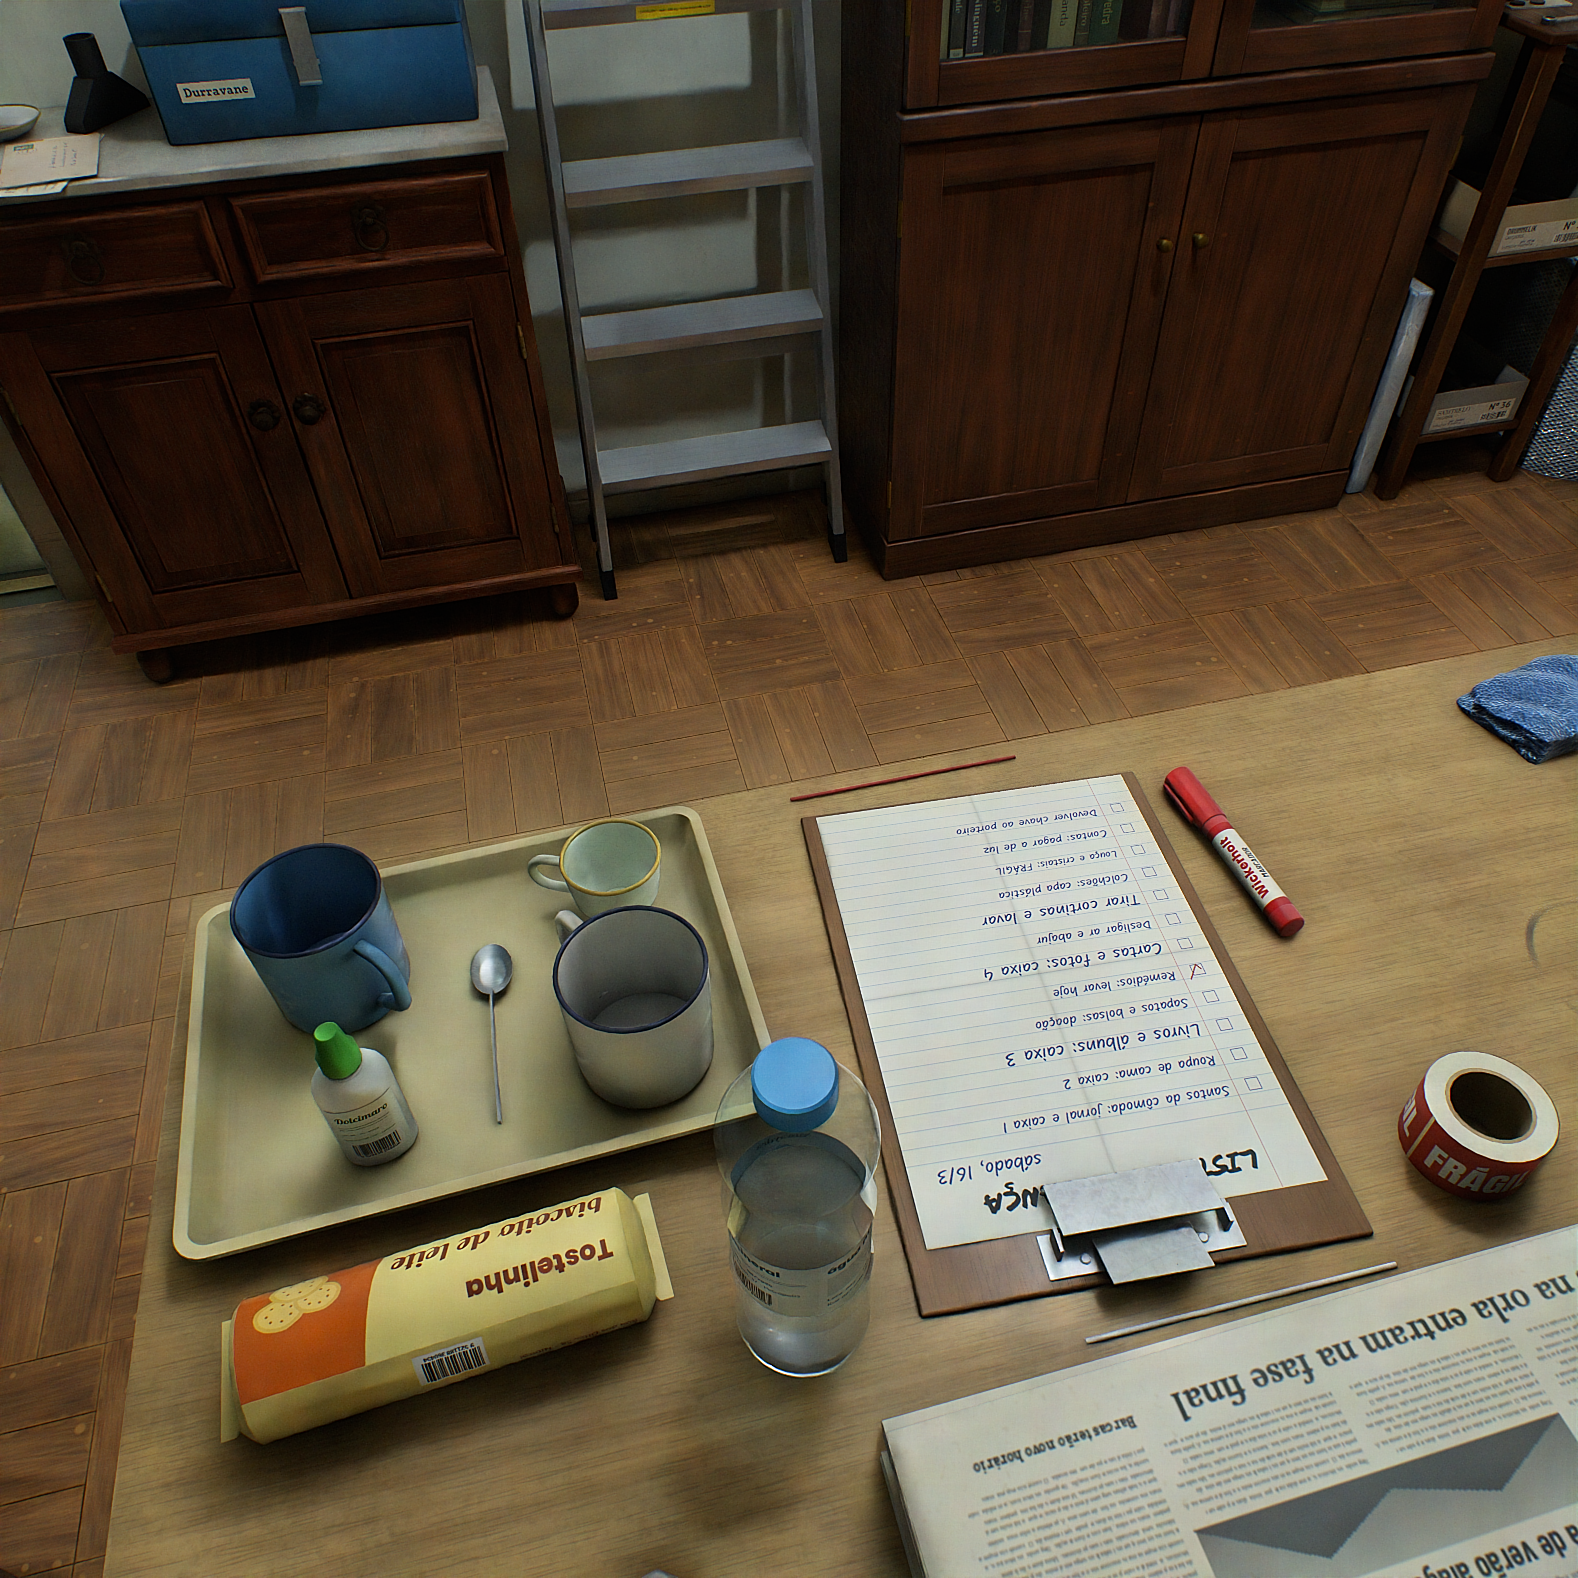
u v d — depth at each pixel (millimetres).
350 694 2052
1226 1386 525
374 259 1678
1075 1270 596
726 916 730
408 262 1685
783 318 1983
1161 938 734
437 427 1871
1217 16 1692
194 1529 532
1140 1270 583
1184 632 2116
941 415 2033
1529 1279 553
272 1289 604
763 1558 519
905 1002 706
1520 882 766
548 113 1747
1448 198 2129
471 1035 700
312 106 1601
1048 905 754
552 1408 563
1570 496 2380
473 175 1631
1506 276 2518
